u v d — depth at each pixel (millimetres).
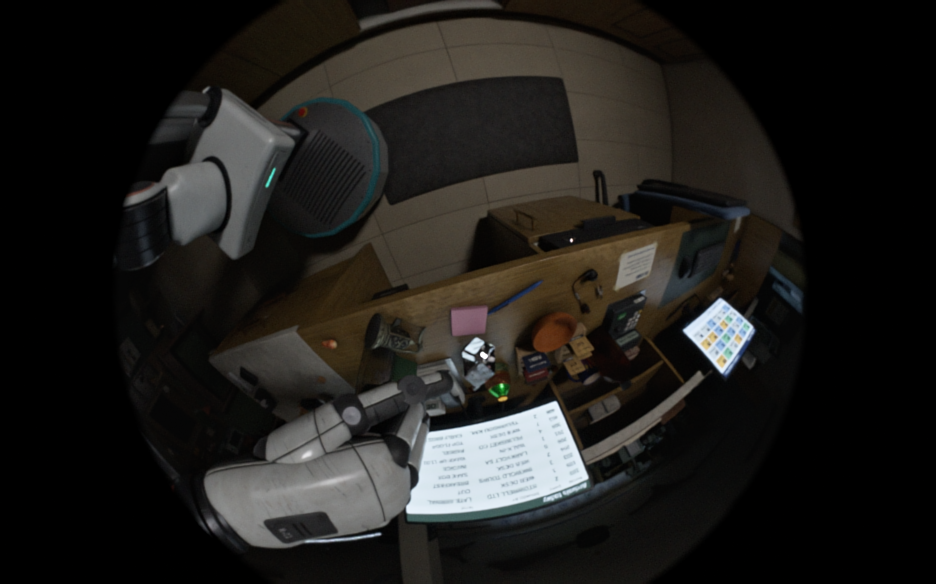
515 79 583
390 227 994
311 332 394
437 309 399
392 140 730
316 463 63
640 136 720
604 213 568
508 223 657
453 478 403
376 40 368
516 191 961
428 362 496
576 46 400
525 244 543
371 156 573
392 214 955
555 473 347
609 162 858
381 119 656
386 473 79
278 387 538
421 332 421
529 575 767
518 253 635
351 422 95
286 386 532
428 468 438
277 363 451
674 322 671
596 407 537
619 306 468
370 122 504
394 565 1247
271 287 1000
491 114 703
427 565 847
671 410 466
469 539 2845
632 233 367
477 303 403
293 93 431
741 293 470
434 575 743
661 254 392
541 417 496
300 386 532
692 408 3005
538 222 603
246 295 1037
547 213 671
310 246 963
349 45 349
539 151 828
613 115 663
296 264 1005
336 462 69
